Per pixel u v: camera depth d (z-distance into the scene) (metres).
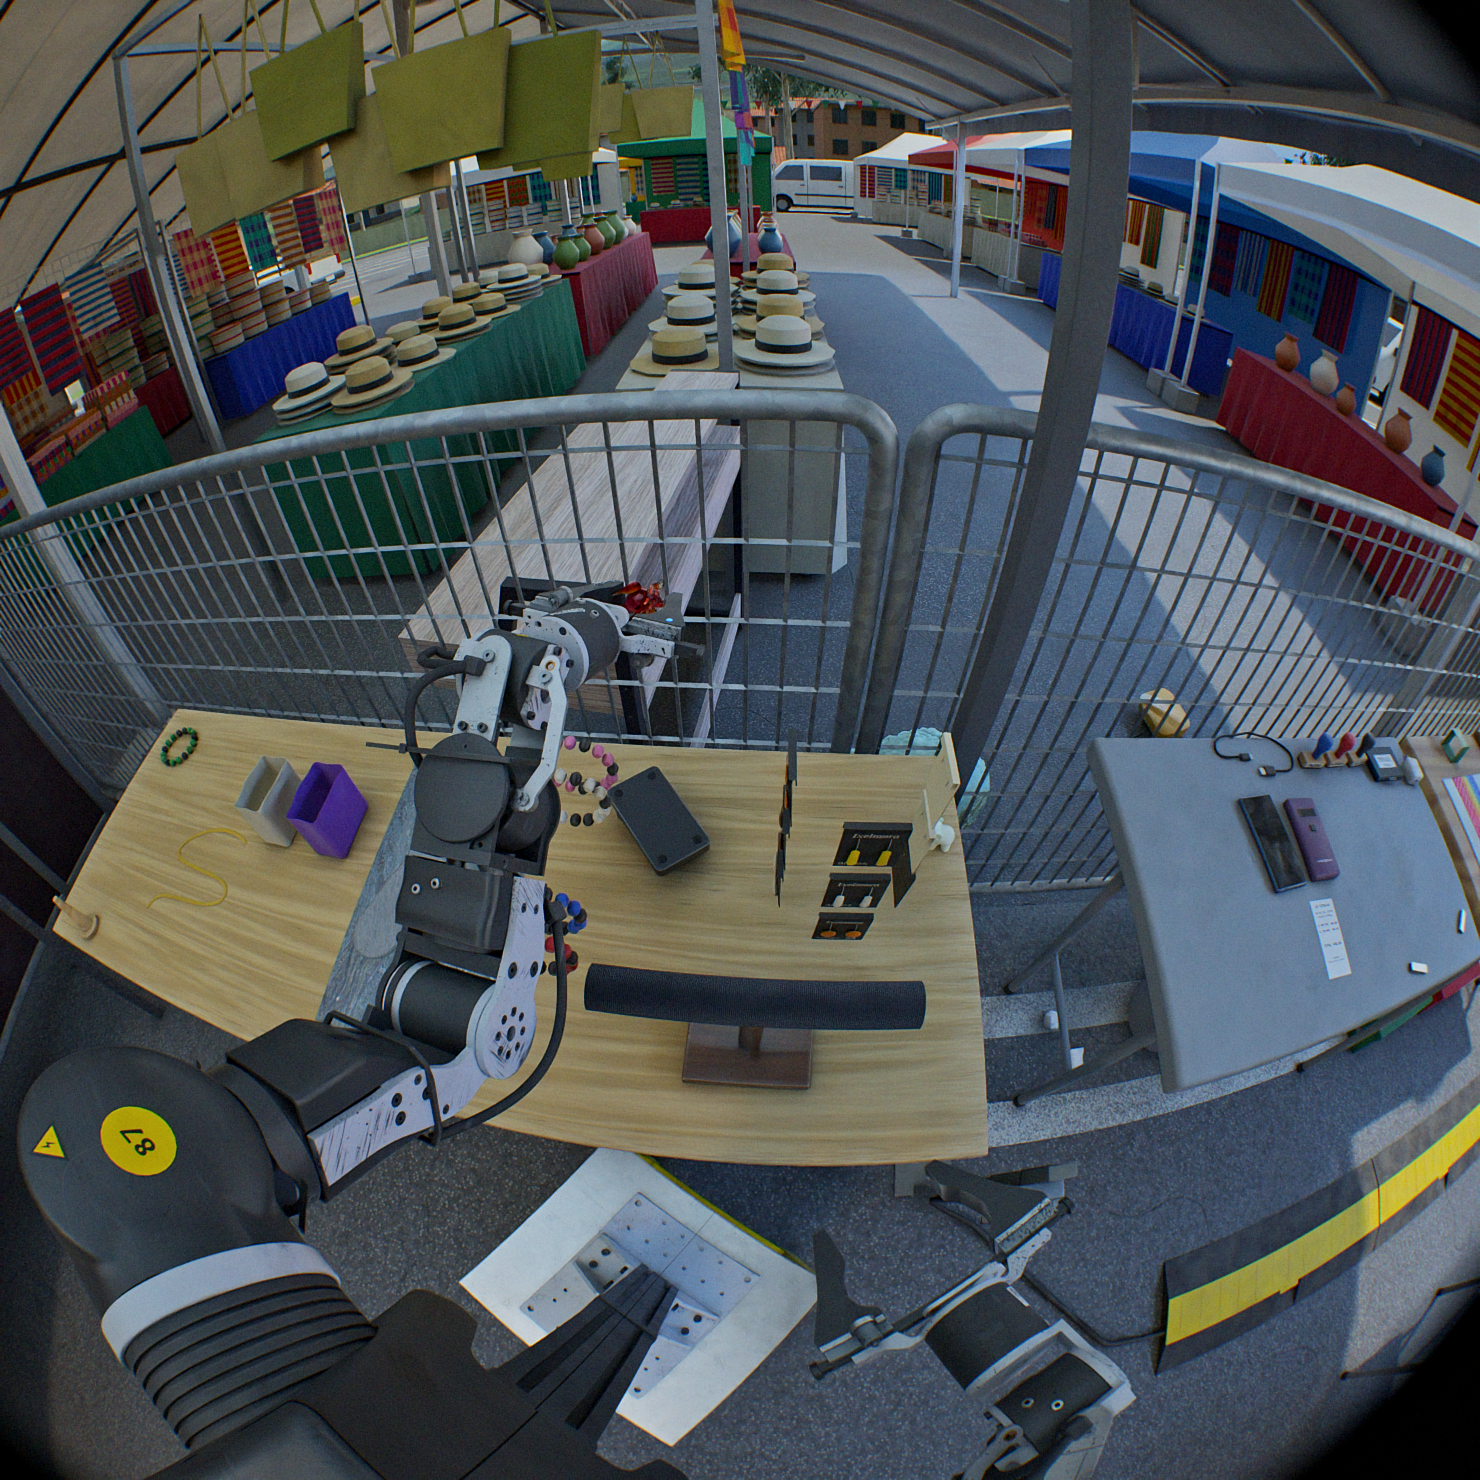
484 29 4.269
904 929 0.617
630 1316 0.338
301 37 2.662
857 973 0.589
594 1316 0.299
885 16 2.668
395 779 0.812
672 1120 0.498
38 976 1.197
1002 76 2.958
